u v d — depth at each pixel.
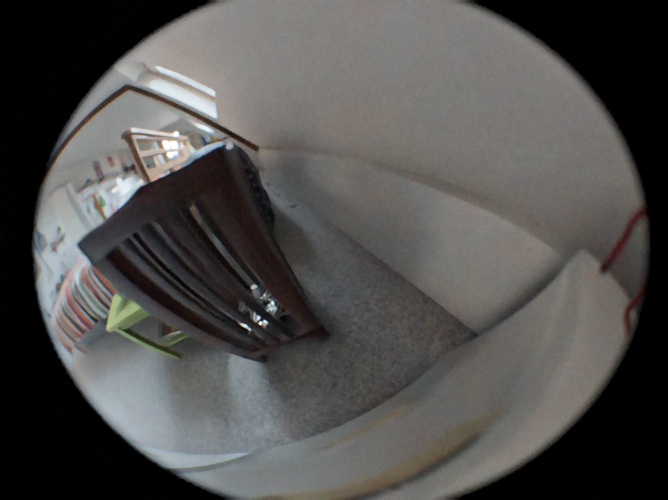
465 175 0.347
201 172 0.138
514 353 0.093
